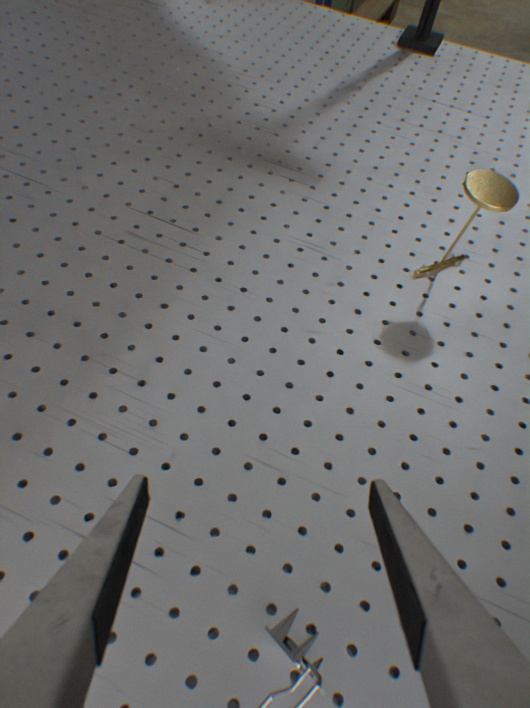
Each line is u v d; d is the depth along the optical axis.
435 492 0.367
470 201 0.590
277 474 0.363
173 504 0.343
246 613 0.307
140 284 0.460
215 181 0.564
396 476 0.371
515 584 0.334
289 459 0.371
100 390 0.390
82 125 0.604
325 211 0.552
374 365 0.431
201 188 0.554
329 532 0.342
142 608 0.304
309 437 0.383
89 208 0.516
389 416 0.402
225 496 0.350
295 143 0.627
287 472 0.365
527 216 0.583
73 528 0.327
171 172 0.566
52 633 0.130
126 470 0.354
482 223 0.566
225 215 0.531
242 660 0.293
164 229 0.508
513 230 0.564
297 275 0.488
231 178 0.571
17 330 0.416
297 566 0.327
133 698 0.277
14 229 0.486
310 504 0.352
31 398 0.380
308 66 0.756
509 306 0.493
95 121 0.611
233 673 0.289
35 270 0.458
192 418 0.383
